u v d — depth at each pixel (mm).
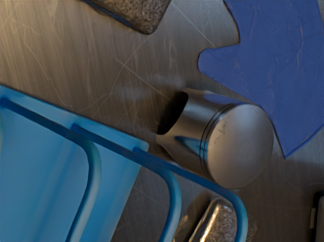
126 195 533
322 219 678
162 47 544
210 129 508
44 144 483
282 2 602
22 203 483
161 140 553
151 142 558
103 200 521
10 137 467
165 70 550
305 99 646
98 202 519
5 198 474
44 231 498
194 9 553
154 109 552
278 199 658
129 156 433
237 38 585
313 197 686
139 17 506
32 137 476
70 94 506
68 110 508
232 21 578
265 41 601
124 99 534
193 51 562
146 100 546
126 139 521
